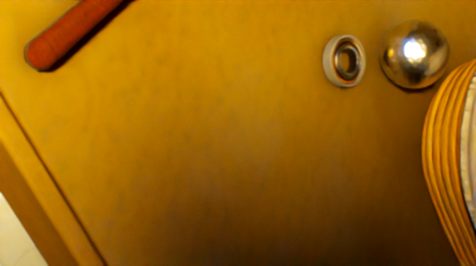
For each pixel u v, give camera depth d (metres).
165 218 0.461
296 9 0.521
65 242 0.424
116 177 0.441
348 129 0.551
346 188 0.550
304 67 0.526
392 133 0.578
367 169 0.562
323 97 0.536
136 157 0.449
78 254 0.427
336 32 0.543
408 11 0.588
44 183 0.415
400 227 0.583
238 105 0.493
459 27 0.624
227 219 0.488
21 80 0.408
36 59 0.398
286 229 0.517
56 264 0.449
